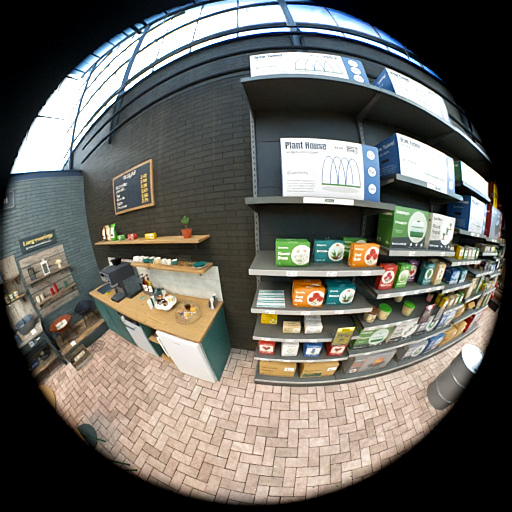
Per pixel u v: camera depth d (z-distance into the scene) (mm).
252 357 1719
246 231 1328
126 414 627
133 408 738
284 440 646
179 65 865
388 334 1000
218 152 1148
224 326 1640
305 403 1012
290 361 1145
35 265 742
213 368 1247
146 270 1750
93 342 1398
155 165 1282
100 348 1355
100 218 1727
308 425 761
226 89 914
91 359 1085
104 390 765
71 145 1470
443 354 700
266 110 901
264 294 1180
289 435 691
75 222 1592
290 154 692
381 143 658
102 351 1320
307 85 553
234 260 1439
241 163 1150
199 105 1005
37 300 672
